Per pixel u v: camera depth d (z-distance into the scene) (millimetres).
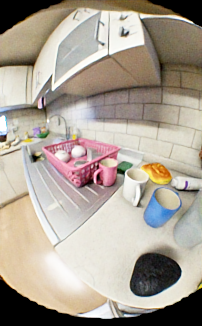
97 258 109
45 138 1196
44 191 269
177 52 139
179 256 79
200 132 278
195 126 287
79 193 279
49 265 349
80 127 844
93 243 138
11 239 402
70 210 216
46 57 391
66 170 297
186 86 243
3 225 489
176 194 158
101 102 592
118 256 112
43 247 500
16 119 1023
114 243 139
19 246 387
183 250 88
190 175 355
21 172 948
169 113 354
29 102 944
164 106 357
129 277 69
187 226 140
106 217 202
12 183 845
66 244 128
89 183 332
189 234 117
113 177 305
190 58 130
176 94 294
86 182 319
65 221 183
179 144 369
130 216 202
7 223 548
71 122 924
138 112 457
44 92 688
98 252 121
